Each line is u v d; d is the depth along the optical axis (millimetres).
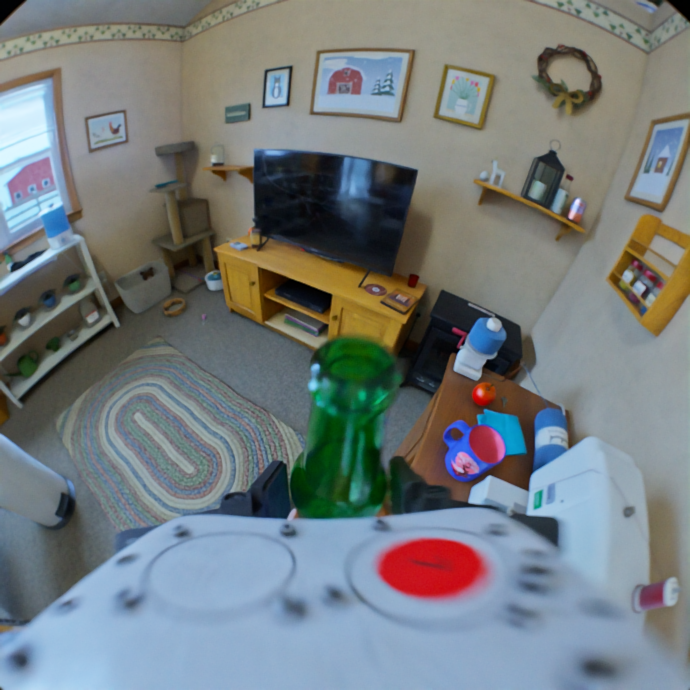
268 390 1470
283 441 1251
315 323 1729
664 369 318
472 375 680
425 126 944
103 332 1580
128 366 1397
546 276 1104
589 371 640
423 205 1224
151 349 1531
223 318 1861
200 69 1044
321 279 1333
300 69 928
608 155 576
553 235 966
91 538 677
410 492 93
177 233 1693
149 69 861
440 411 603
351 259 1358
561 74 456
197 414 1273
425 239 1342
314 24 693
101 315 1574
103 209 1304
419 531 50
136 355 1467
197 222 1882
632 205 500
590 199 755
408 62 728
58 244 960
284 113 1161
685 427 218
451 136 923
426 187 1154
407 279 1466
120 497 861
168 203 1495
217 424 1255
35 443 852
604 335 608
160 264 1902
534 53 449
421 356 1352
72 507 728
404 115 946
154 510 875
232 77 1057
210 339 1690
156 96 1084
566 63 403
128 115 1013
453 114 838
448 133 920
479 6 378
